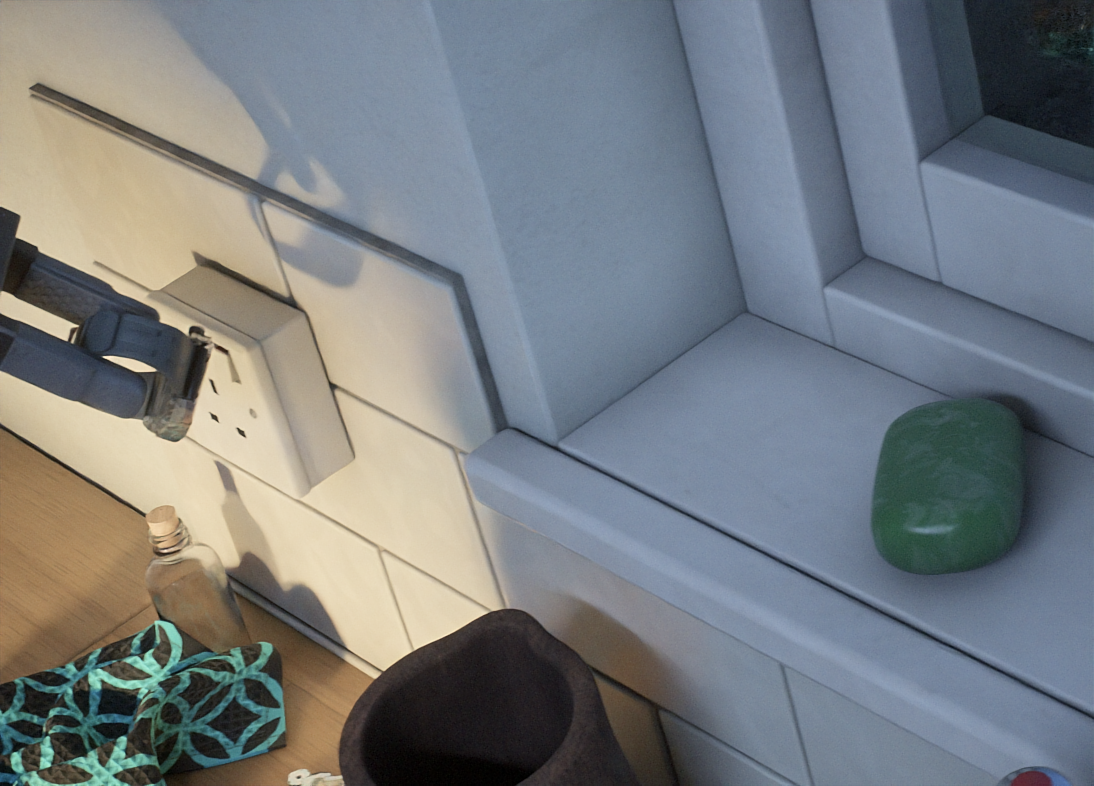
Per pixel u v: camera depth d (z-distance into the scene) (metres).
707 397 1.255
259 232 1.348
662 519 1.194
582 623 1.309
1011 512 1.107
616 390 1.270
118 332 1.214
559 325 1.237
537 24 1.180
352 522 1.447
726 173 1.256
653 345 1.275
